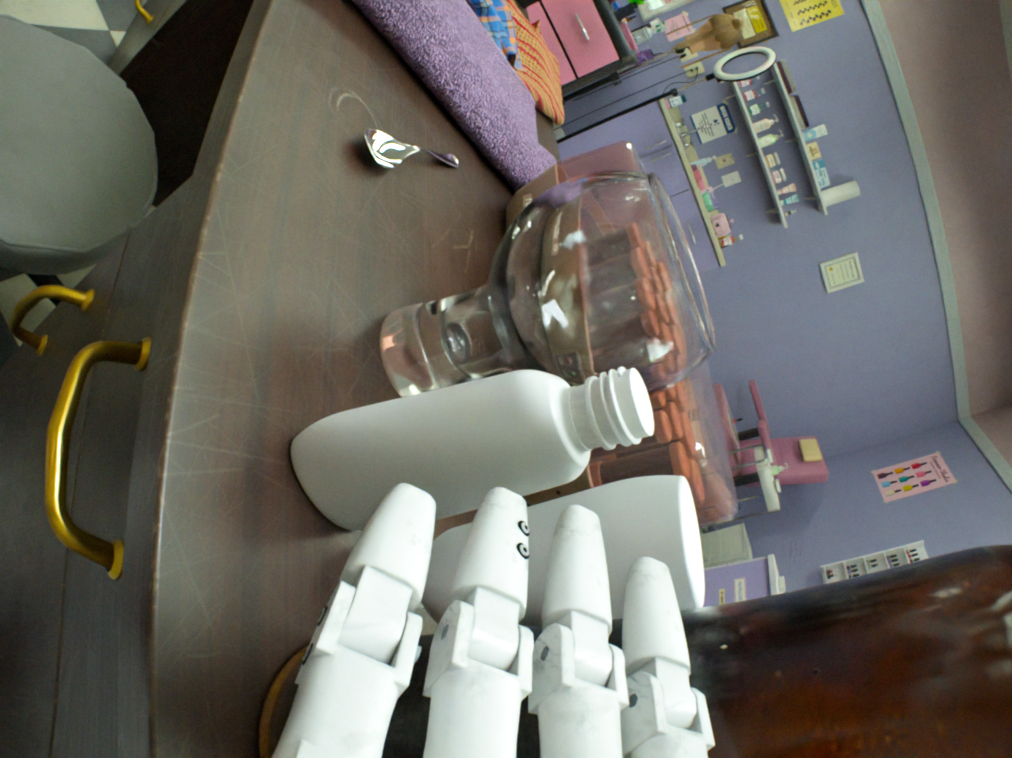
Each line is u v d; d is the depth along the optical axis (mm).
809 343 4084
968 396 3778
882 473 3896
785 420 4403
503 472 182
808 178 3596
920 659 87
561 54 1956
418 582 89
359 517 215
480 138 468
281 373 223
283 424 216
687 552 174
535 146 514
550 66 751
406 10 365
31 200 485
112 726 199
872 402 4101
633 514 190
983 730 74
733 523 4298
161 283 294
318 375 242
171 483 166
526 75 689
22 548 316
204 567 167
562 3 1860
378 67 369
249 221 228
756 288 4045
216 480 182
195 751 139
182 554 161
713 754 97
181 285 197
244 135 236
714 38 2213
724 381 4430
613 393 164
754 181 3729
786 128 3502
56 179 516
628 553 183
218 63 733
